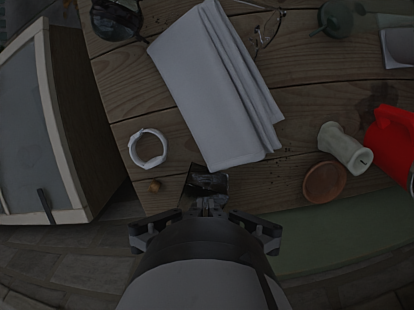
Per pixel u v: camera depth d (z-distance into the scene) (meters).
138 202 0.758
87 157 0.529
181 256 0.069
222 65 0.246
